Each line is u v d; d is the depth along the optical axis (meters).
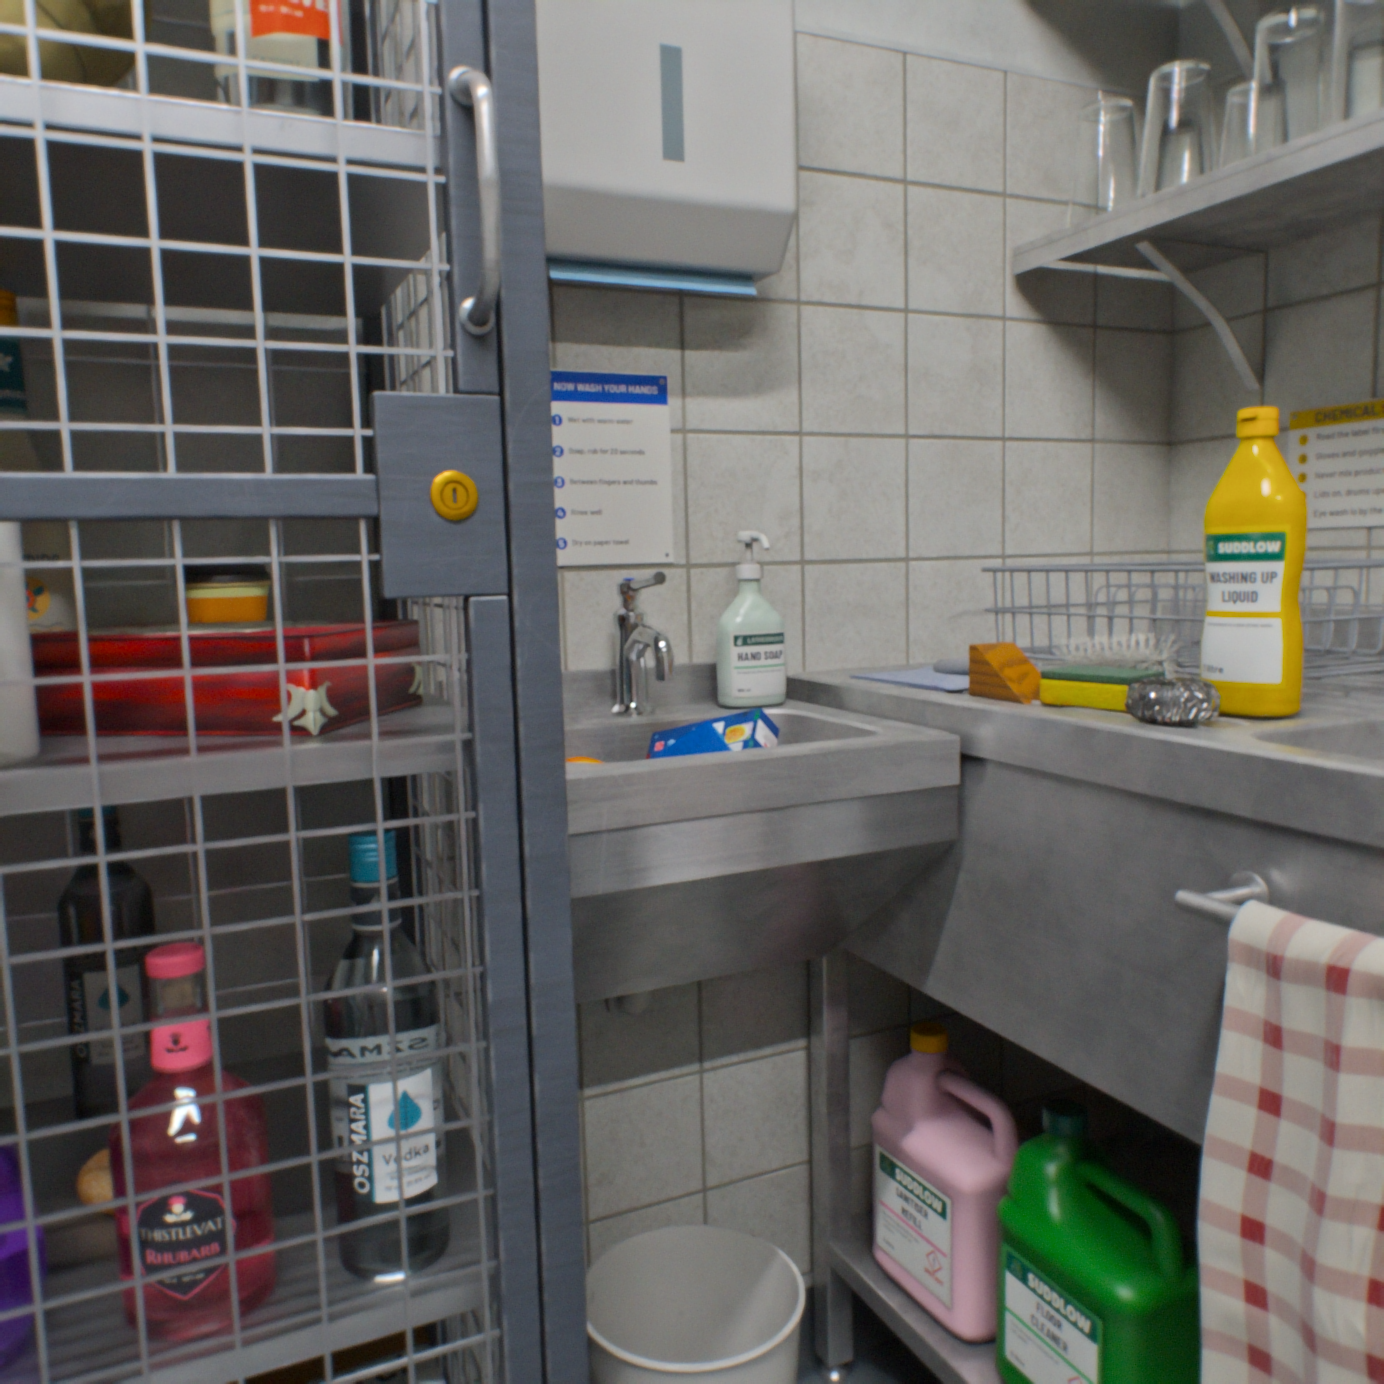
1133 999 0.901
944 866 1.113
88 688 0.620
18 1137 0.628
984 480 1.481
